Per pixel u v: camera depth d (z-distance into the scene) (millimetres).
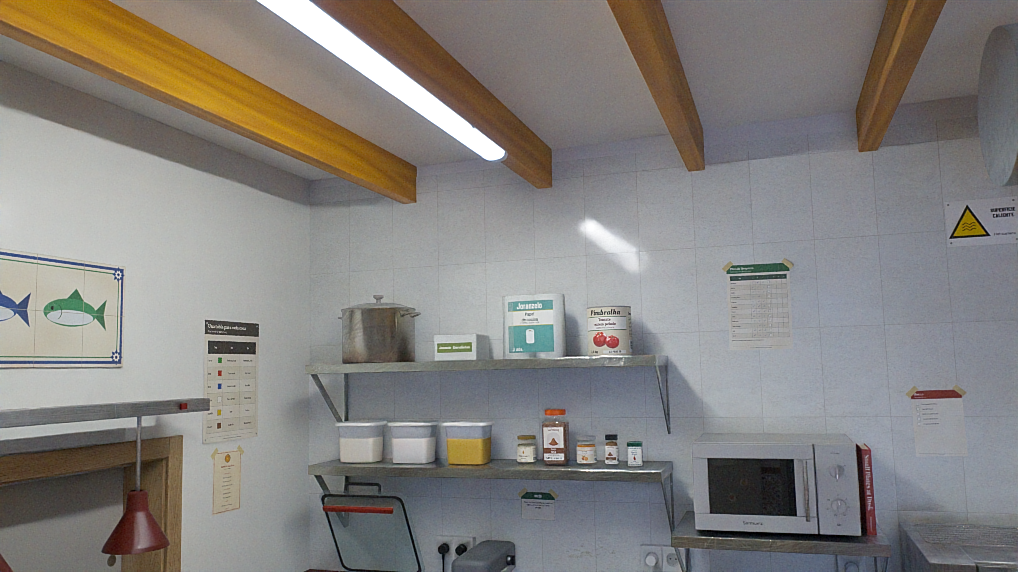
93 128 2296
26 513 2199
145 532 2150
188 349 2616
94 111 2305
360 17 1641
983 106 1674
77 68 2100
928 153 2615
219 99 2074
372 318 2887
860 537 2271
